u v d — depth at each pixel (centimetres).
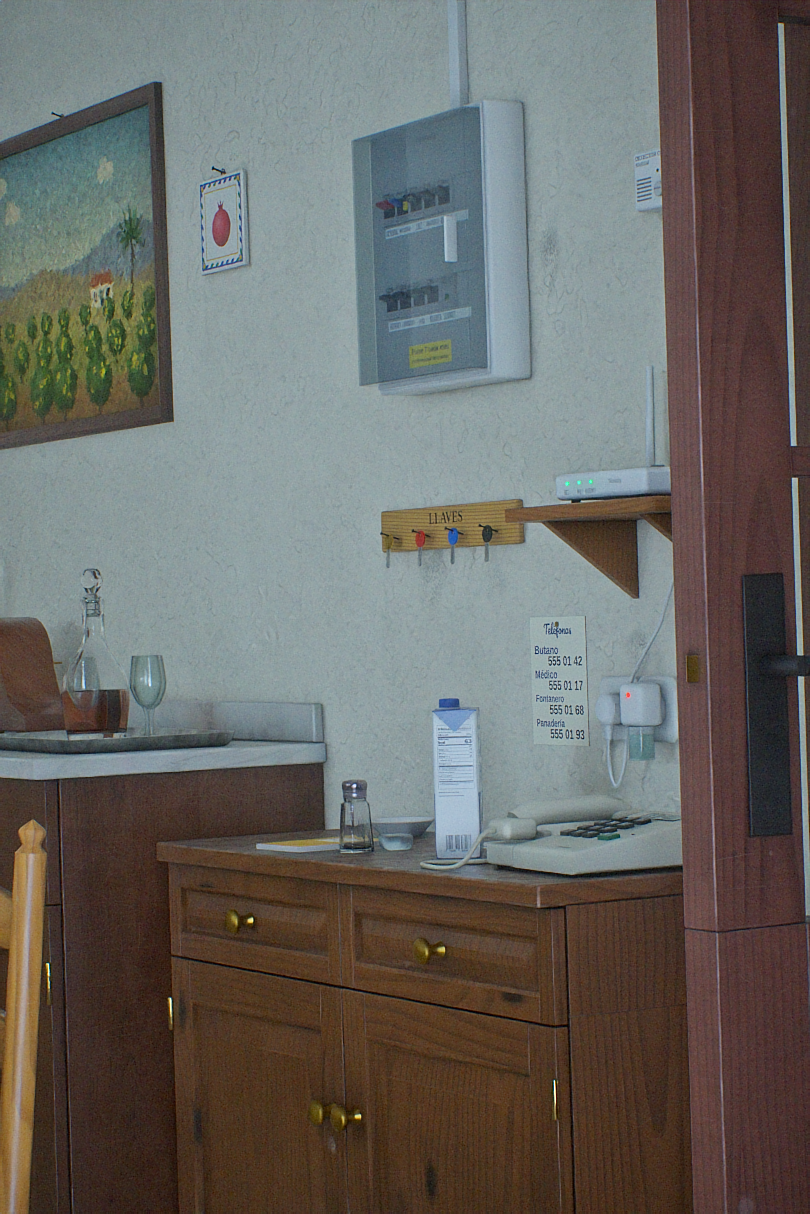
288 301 446.7
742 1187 222.0
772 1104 223.8
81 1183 419.1
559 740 386.3
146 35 485.8
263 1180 389.6
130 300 492.4
